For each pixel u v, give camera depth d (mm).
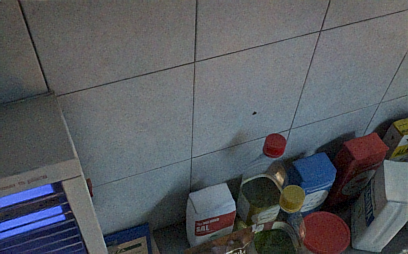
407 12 680
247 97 705
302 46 657
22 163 499
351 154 852
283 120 792
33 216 645
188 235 894
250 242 756
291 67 685
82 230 634
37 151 508
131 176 763
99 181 741
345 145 860
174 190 848
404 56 770
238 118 740
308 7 600
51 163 501
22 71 520
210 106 690
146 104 637
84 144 657
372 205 837
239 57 628
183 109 673
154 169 771
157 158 748
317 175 841
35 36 490
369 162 872
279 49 644
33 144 513
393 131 903
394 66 782
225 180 887
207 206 789
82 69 548
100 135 654
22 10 462
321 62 702
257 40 615
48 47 507
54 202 710
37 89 548
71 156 506
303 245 833
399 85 837
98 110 612
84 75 556
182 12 534
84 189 559
